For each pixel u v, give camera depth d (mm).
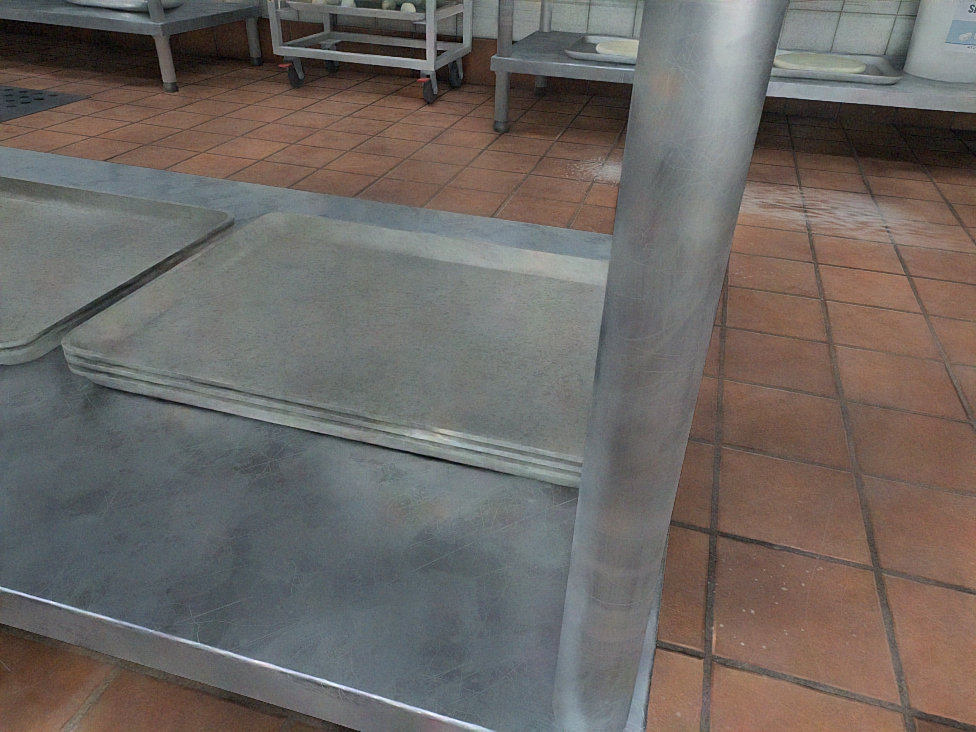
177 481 531
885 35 2254
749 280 1332
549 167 1861
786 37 2326
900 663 661
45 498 512
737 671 647
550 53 2098
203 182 1071
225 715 596
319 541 487
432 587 458
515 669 411
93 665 630
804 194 1749
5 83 2363
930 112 2314
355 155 1885
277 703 423
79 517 498
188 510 507
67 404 605
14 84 2358
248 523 498
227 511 507
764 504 829
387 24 2650
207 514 504
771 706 620
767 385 1038
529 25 2518
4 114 2029
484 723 384
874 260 1428
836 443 930
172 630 425
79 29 3001
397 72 2719
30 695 606
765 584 731
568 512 518
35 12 2348
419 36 2632
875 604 716
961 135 2260
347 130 2080
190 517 501
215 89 2431
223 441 571
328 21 2660
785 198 1720
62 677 620
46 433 572
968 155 2074
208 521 499
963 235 1555
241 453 560
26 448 557
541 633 432
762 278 1341
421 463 557
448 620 437
